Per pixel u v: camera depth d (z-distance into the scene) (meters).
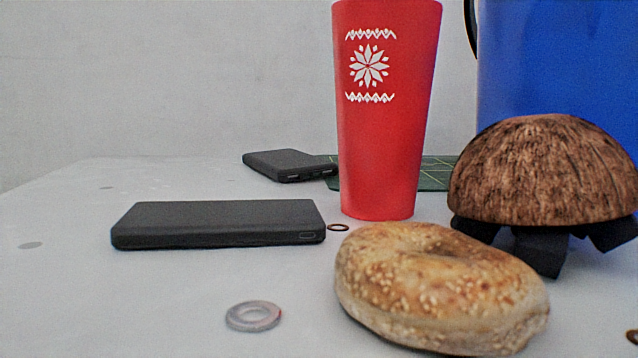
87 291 0.213
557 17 0.336
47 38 0.687
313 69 0.756
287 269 0.245
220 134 0.755
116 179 0.463
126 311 0.195
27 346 0.167
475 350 0.157
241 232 0.272
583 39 0.326
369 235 0.203
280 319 0.191
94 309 0.196
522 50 0.364
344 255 0.196
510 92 0.380
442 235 0.212
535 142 0.234
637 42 0.310
